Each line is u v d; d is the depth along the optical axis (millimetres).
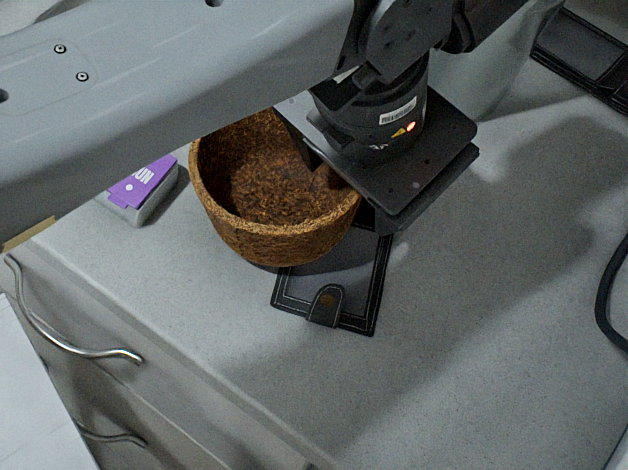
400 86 429
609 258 657
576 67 763
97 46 314
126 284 637
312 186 675
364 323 619
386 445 570
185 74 309
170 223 669
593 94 749
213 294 633
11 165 274
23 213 290
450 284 641
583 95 754
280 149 686
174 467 888
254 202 673
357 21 355
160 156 323
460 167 523
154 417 813
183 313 624
